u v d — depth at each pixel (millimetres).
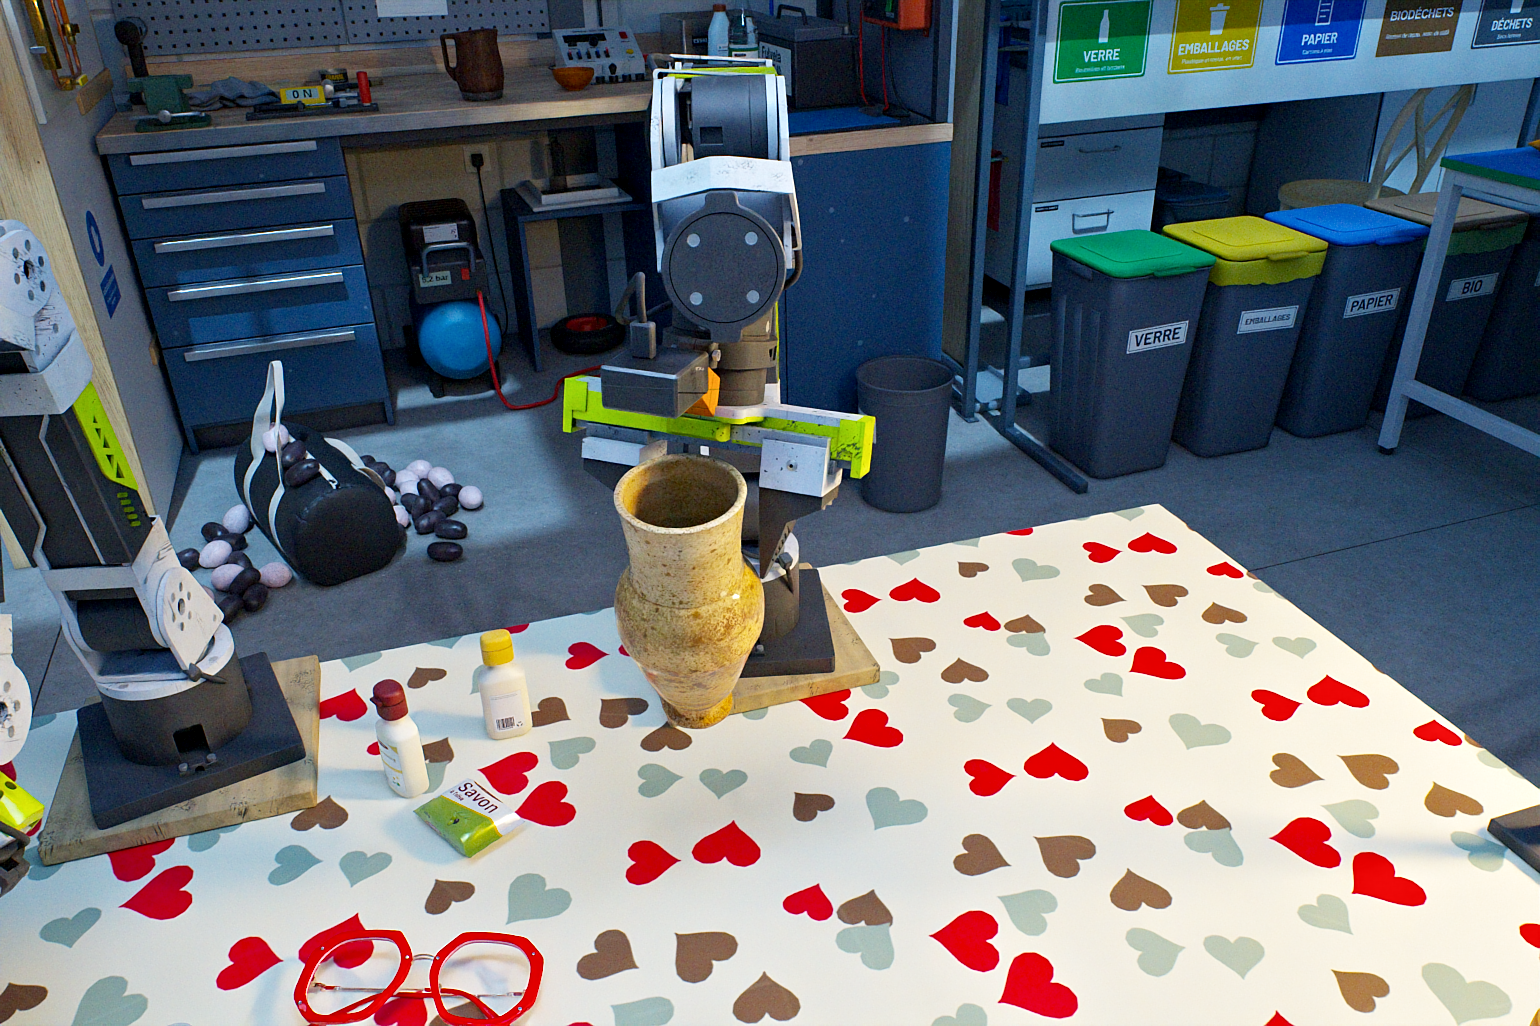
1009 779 868
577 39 3538
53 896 787
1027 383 3682
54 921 768
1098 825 824
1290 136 4711
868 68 3125
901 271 2899
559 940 745
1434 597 2554
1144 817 830
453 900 776
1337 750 889
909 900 768
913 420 2811
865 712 942
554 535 2884
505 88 3404
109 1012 704
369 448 3358
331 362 3337
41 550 754
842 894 773
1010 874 786
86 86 2921
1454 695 2250
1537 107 3461
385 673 1003
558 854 811
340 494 2620
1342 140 4467
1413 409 3360
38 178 2458
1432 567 2663
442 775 886
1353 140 4418
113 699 828
